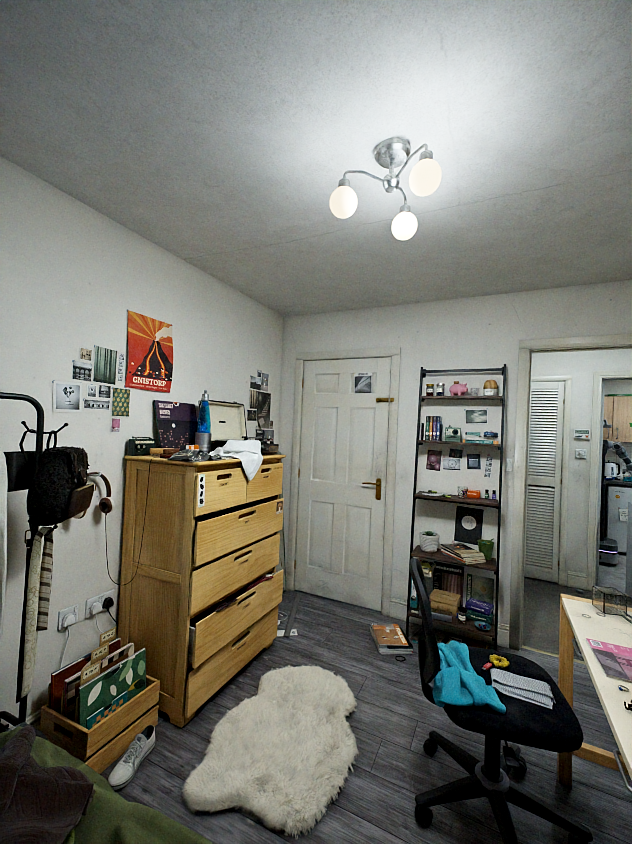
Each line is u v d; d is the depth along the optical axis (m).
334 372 3.220
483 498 2.658
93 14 0.969
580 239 1.926
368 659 2.393
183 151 1.418
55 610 1.741
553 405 3.836
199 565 1.885
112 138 1.374
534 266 2.240
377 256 2.183
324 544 3.222
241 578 2.149
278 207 1.742
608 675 1.101
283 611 2.959
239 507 2.615
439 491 2.828
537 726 1.254
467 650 1.641
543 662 2.461
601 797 1.573
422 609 1.364
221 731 1.734
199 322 2.487
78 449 1.482
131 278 2.027
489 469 2.684
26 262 1.588
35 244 1.616
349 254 2.172
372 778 1.592
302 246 2.101
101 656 1.761
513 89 1.118
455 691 1.349
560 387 3.813
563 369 3.805
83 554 1.845
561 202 1.632
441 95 1.143
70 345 1.754
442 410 2.833
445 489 2.810
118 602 2.027
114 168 1.534
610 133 1.267
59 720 1.590
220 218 1.857
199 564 1.815
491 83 1.102
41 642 1.694
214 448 2.340
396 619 2.913
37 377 1.636
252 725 1.779
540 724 1.261
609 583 3.878
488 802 1.520
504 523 2.640
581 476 3.720
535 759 1.729
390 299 2.878
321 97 1.165
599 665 1.156
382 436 3.027
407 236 1.497
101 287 1.879
